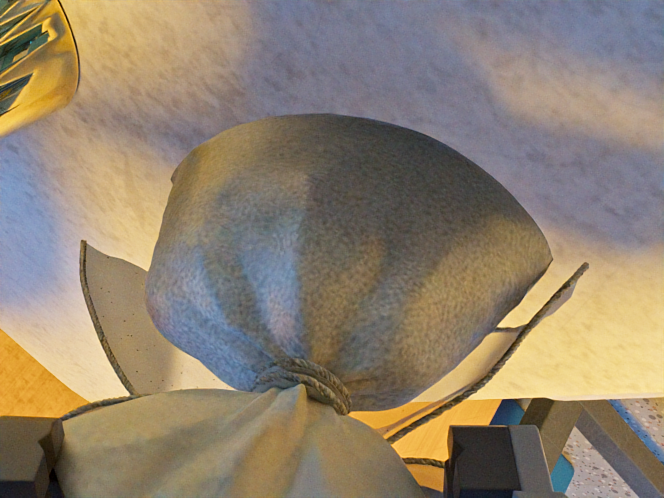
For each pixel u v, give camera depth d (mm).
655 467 1501
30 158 453
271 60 312
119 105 379
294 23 294
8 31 338
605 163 271
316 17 288
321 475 168
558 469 1809
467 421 946
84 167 432
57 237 504
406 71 285
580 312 326
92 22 348
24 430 168
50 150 437
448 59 273
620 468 1505
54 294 567
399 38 277
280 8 293
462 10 257
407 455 900
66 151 430
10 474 160
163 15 324
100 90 378
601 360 340
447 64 274
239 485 167
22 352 810
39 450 165
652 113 250
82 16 348
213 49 324
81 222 476
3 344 802
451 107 286
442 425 928
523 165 288
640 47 237
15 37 340
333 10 282
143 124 380
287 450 172
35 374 813
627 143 262
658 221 277
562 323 336
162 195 414
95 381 647
